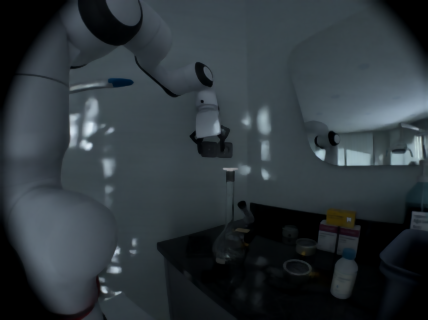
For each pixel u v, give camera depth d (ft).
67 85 0.561
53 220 0.392
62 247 0.377
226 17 2.939
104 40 0.598
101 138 2.474
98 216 0.515
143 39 0.961
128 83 1.256
